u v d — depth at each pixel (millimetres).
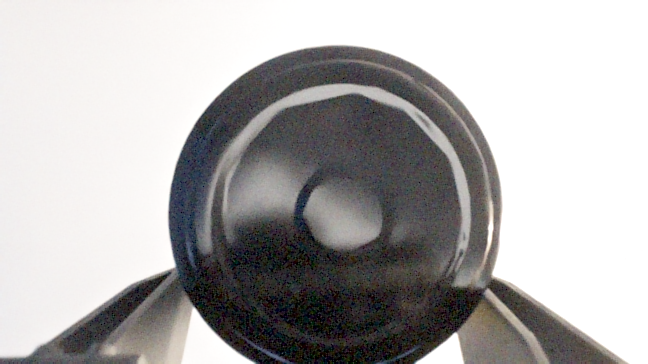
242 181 89
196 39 401
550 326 94
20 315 508
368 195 91
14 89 417
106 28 398
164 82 414
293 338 89
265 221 89
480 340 97
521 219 463
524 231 468
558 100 419
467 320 106
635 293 495
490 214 94
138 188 452
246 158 89
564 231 468
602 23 395
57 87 416
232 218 88
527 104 421
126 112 425
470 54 405
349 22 395
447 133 93
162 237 472
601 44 401
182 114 425
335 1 389
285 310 90
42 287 495
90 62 408
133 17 394
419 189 93
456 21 395
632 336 515
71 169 445
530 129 429
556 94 417
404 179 93
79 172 446
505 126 428
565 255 478
